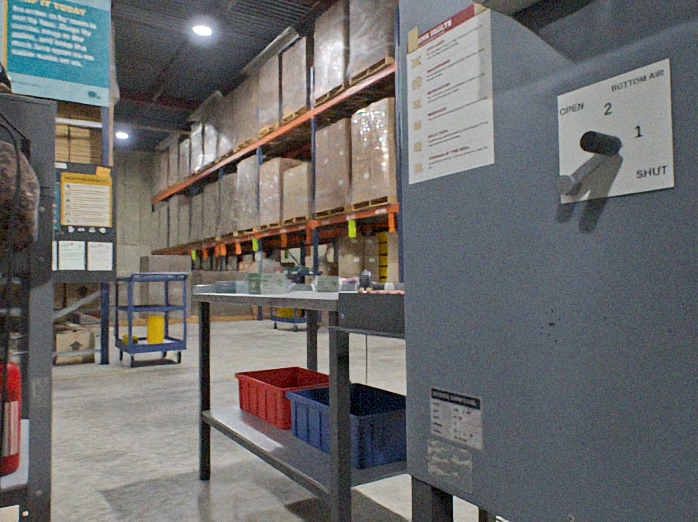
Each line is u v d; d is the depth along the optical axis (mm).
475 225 770
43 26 5416
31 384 1170
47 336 1190
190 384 4431
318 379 2284
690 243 529
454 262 805
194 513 1939
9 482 1192
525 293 696
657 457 554
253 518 1891
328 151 9285
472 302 774
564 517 644
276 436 1867
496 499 733
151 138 20460
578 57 635
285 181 10695
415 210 883
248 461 2497
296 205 10288
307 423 1764
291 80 10513
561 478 648
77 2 5603
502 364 726
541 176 677
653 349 558
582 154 626
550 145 666
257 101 12198
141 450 2684
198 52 12874
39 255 1188
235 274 11884
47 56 5428
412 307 887
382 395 1900
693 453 525
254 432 1921
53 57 5456
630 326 579
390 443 1576
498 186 735
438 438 831
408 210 898
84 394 4083
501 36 733
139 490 2163
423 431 861
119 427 3123
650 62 564
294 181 10367
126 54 12767
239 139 12811
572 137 638
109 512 1957
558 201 656
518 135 707
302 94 10119
